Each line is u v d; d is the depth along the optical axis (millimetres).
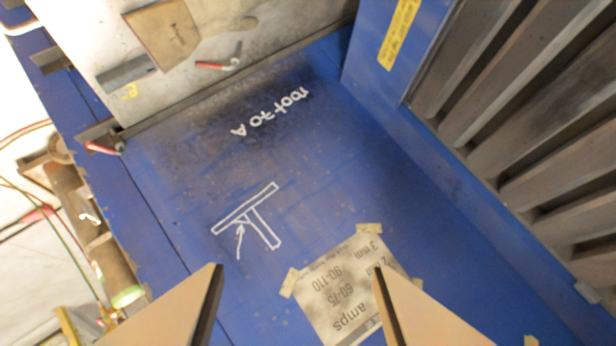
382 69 643
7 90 1419
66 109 711
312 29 816
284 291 602
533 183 525
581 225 496
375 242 650
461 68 523
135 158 683
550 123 451
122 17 491
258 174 689
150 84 639
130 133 689
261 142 718
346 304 601
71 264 2827
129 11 506
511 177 607
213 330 566
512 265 641
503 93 485
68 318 3311
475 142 632
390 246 650
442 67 548
